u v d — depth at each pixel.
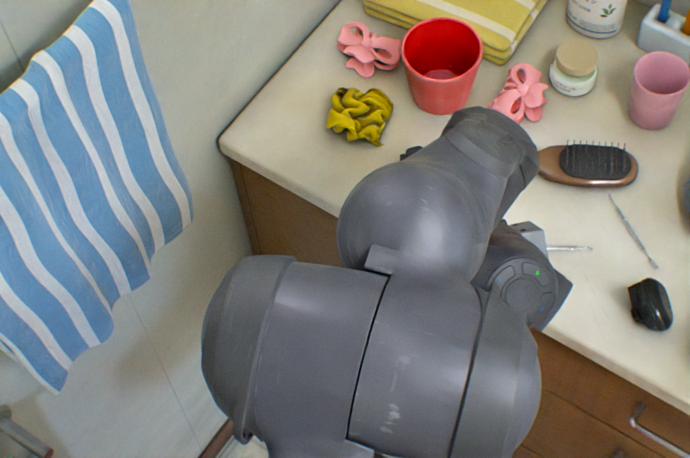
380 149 1.513
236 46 1.472
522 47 1.589
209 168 1.569
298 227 1.631
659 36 1.529
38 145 1.079
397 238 0.741
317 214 1.557
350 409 0.686
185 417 1.924
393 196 0.747
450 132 0.916
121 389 1.666
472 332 0.690
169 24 1.316
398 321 0.686
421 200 0.744
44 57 1.034
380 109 1.534
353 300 0.692
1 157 1.022
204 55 1.415
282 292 0.698
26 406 1.457
